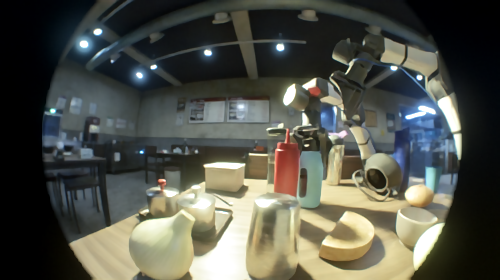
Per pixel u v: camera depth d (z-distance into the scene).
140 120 3.789
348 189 0.457
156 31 1.302
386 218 0.199
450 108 0.126
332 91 0.405
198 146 3.397
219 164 0.560
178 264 0.092
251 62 2.598
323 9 1.004
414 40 0.808
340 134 0.530
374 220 0.207
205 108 3.467
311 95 0.375
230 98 3.398
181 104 3.592
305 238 0.198
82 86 1.692
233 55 2.461
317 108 0.372
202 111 3.473
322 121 4.916
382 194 0.342
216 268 0.130
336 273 0.107
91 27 0.819
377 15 0.825
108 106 2.602
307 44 1.972
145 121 3.753
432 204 0.165
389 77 2.232
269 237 0.119
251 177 0.746
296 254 0.122
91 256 0.070
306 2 0.974
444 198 0.156
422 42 0.749
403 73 1.865
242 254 0.163
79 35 0.718
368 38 0.239
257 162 0.744
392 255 0.098
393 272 0.071
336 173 0.528
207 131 3.448
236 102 3.372
